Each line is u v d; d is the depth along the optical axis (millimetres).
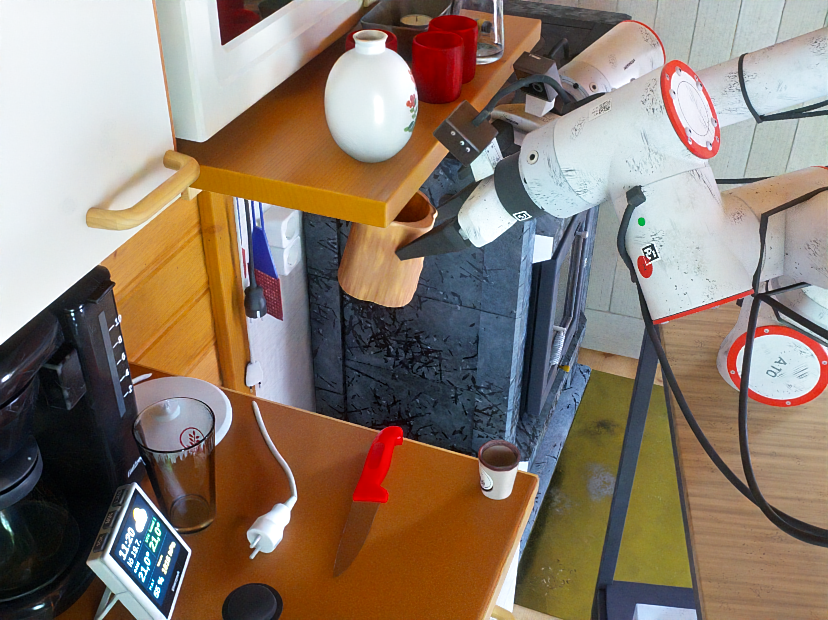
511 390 1852
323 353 1982
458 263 1744
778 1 2151
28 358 876
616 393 2698
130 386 1052
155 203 728
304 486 1172
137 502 1007
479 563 1079
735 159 2386
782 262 748
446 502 1153
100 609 1020
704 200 716
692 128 715
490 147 827
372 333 1917
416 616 1021
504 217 822
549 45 1976
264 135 886
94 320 959
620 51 1087
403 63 808
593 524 2305
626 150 725
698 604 1080
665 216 715
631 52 1091
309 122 910
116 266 1306
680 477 1236
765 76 1128
